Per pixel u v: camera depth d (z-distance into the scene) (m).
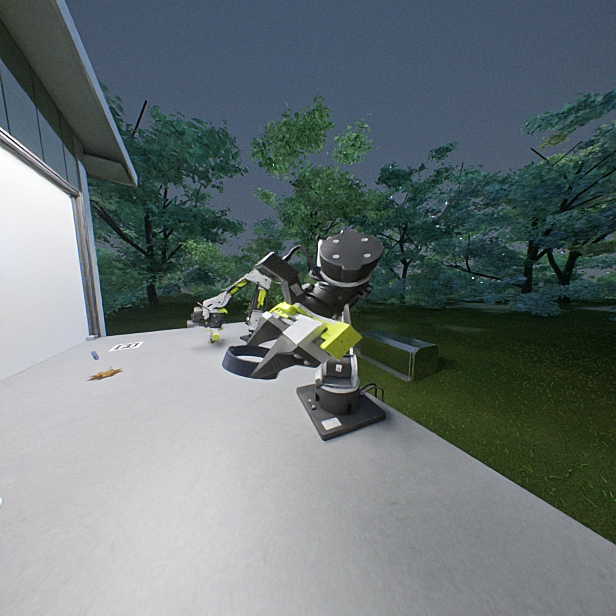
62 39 0.814
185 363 0.562
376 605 0.133
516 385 1.479
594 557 0.157
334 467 0.236
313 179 8.593
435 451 0.259
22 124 0.816
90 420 0.320
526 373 1.688
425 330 3.386
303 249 0.207
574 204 5.495
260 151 8.259
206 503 0.196
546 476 0.752
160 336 0.878
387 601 0.135
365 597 0.137
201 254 2.720
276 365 0.159
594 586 0.142
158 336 0.878
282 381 0.454
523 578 0.146
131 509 0.191
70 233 0.743
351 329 0.133
